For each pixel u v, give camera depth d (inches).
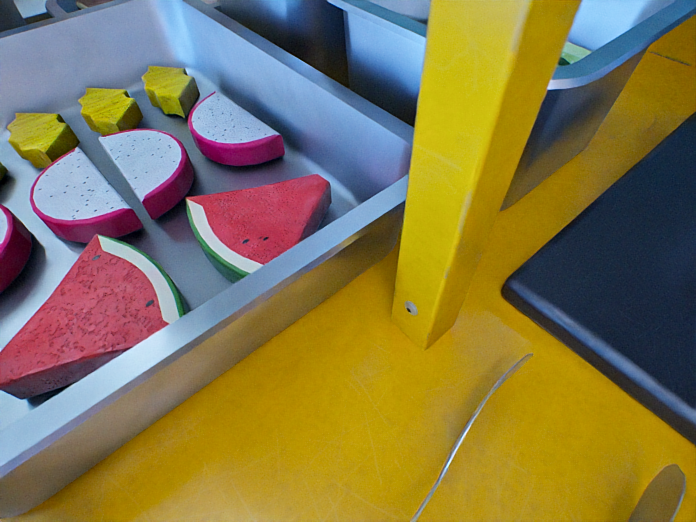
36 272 9.31
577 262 8.30
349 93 9.04
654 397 6.77
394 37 8.75
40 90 12.49
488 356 7.83
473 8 3.29
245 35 10.98
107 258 8.36
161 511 6.38
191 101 13.10
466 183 4.44
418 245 5.89
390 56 9.17
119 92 12.57
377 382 7.57
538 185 10.77
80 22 12.19
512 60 3.31
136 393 6.05
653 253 8.39
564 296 7.80
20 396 7.22
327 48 12.18
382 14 8.31
